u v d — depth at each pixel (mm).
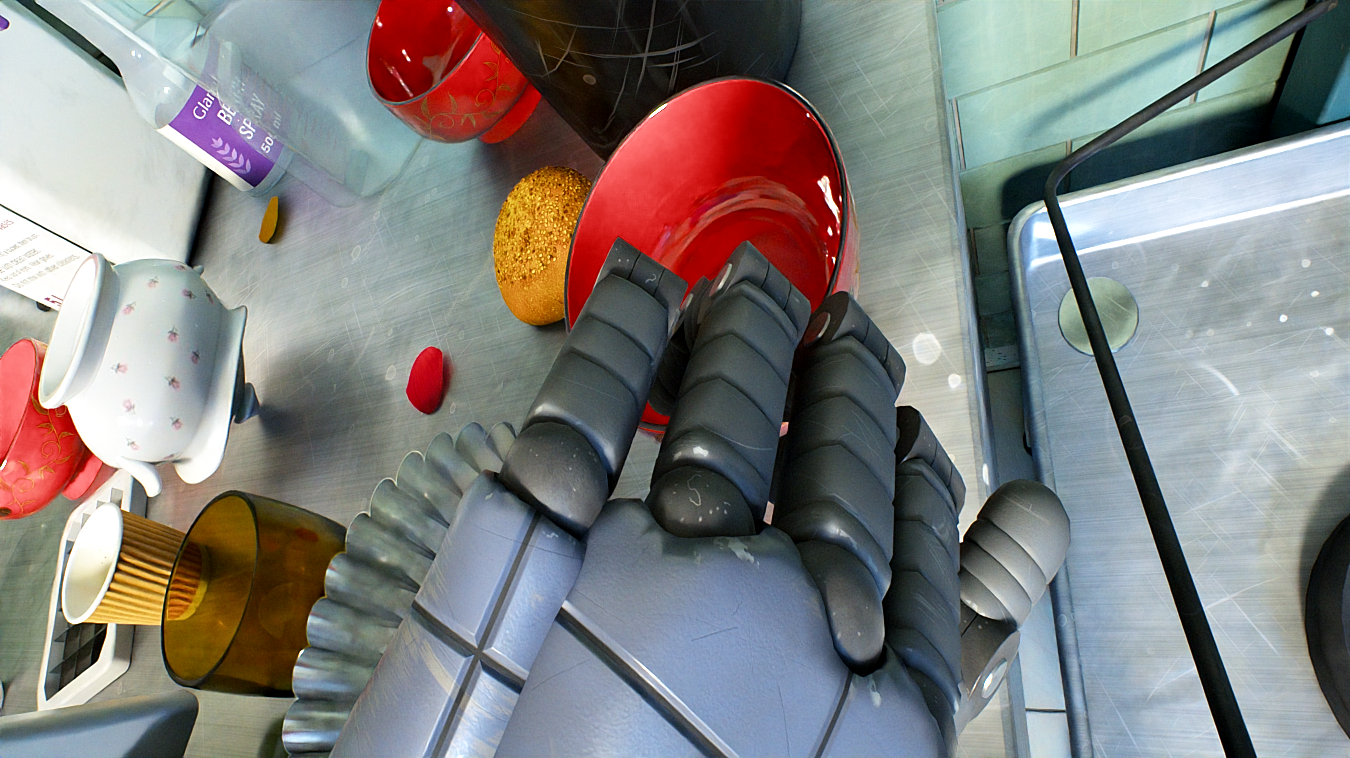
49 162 545
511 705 81
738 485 93
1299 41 581
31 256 591
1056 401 645
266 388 521
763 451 98
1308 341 567
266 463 493
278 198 597
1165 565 303
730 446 95
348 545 341
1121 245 655
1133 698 556
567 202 373
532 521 82
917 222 305
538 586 82
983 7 570
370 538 349
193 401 440
